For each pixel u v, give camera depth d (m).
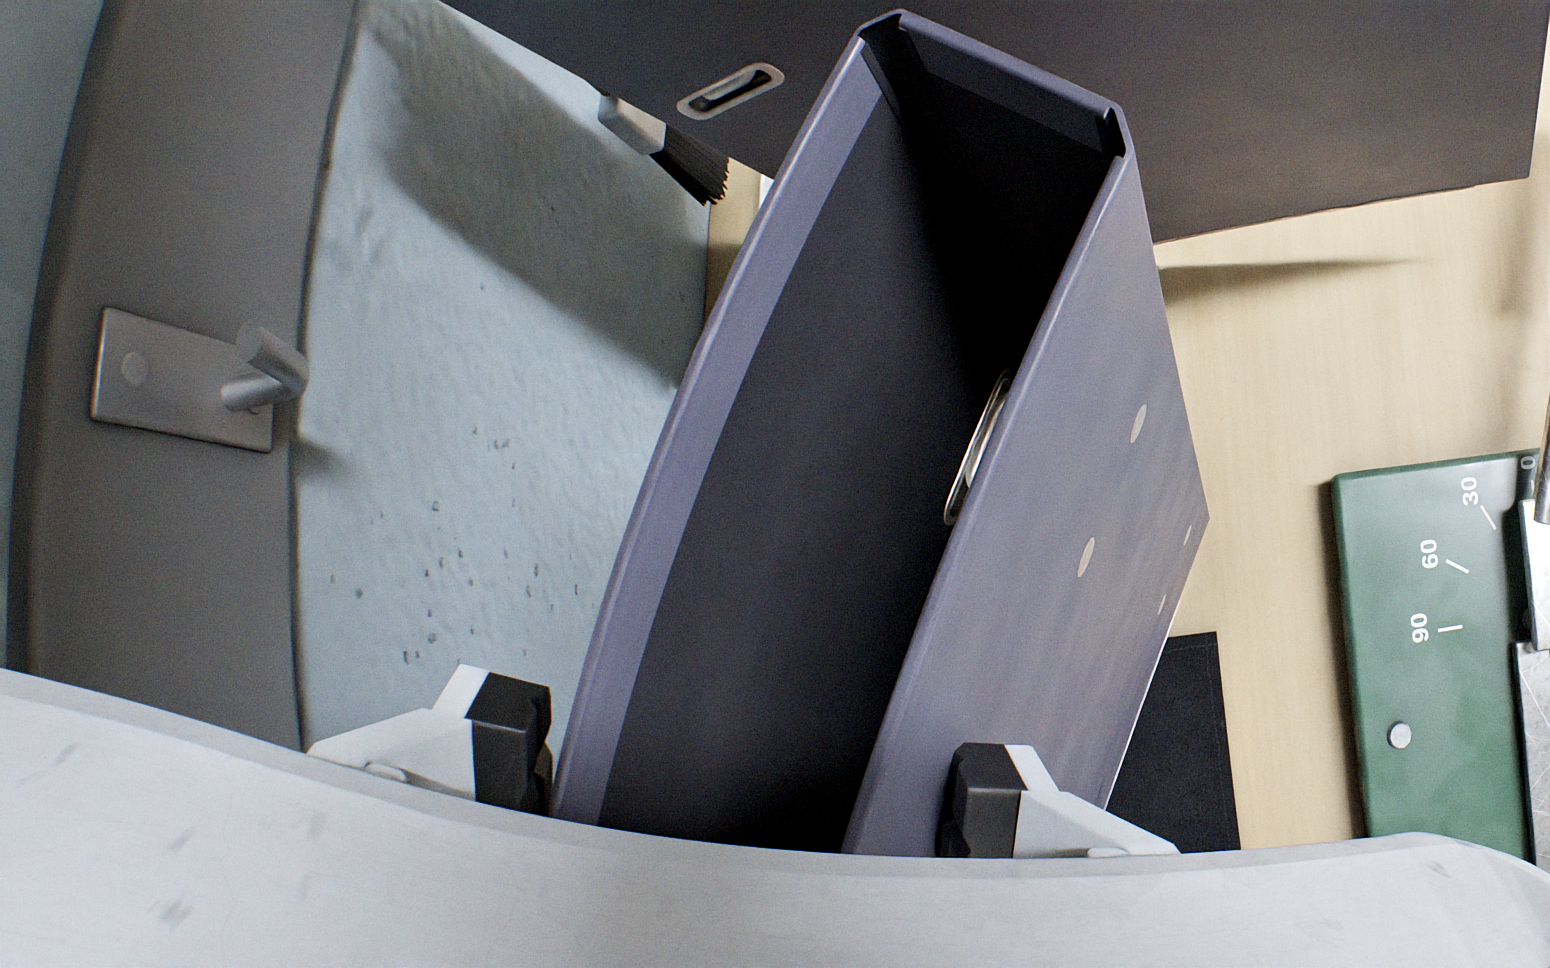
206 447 0.081
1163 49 0.247
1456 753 0.406
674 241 0.361
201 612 0.076
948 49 0.112
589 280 0.288
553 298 0.262
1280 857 0.103
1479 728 0.409
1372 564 0.410
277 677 0.099
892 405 0.160
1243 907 0.089
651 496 0.094
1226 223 0.390
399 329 0.170
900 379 0.160
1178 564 0.349
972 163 0.148
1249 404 0.430
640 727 0.100
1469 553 0.418
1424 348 0.447
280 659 0.101
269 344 0.082
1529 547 0.403
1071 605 0.172
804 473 0.134
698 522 0.106
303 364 0.097
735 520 0.116
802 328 0.120
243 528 0.092
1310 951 0.085
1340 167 0.348
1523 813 0.407
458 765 0.064
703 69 0.198
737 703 0.129
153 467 0.065
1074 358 0.119
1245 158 0.328
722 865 0.061
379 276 0.159
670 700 0.108
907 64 0.122
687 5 0.171
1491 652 0.414
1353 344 0.441
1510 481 0.425
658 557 0.098
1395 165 0.352
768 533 0.127
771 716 0.143
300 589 0.119
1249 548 0.422
